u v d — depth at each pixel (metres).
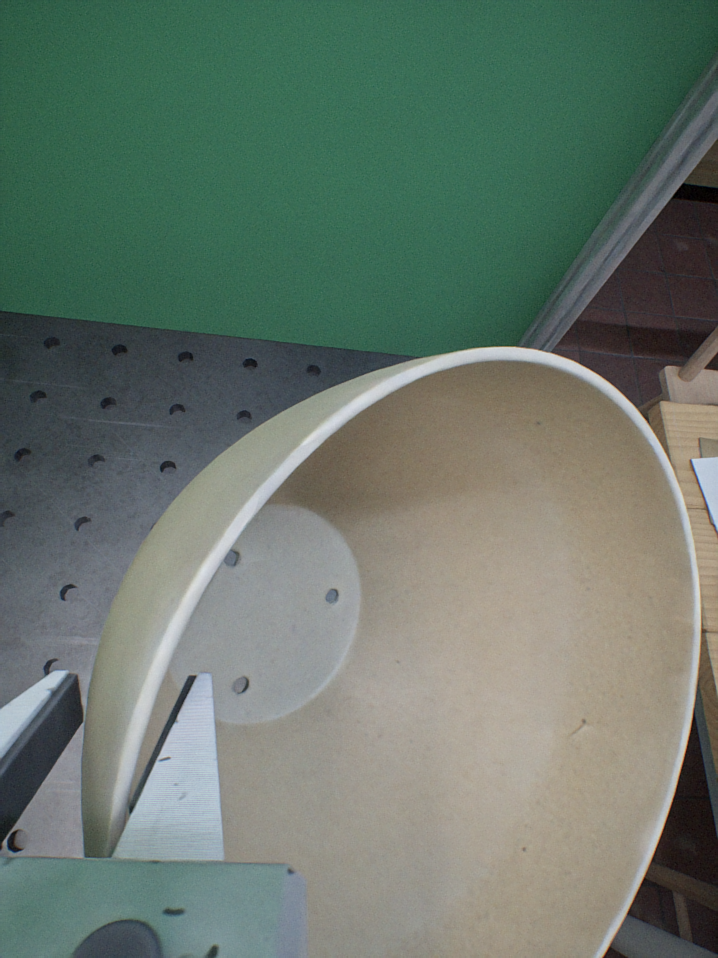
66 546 0.451
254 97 0.335
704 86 0.312
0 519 0.457
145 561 0.121
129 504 0.469
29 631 0.425
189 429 0.498
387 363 0.548
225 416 0.507
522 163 0.366
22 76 0.329
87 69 0.324
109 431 0.489
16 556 0.443
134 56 0.317
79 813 0.389
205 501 0.113
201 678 0.115
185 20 0.300
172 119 0.348
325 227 0.418
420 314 0.499
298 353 0.539
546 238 0.419
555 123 0.342
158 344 0.524
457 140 0.354
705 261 1.908
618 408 0.159
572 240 0.420
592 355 1.710
